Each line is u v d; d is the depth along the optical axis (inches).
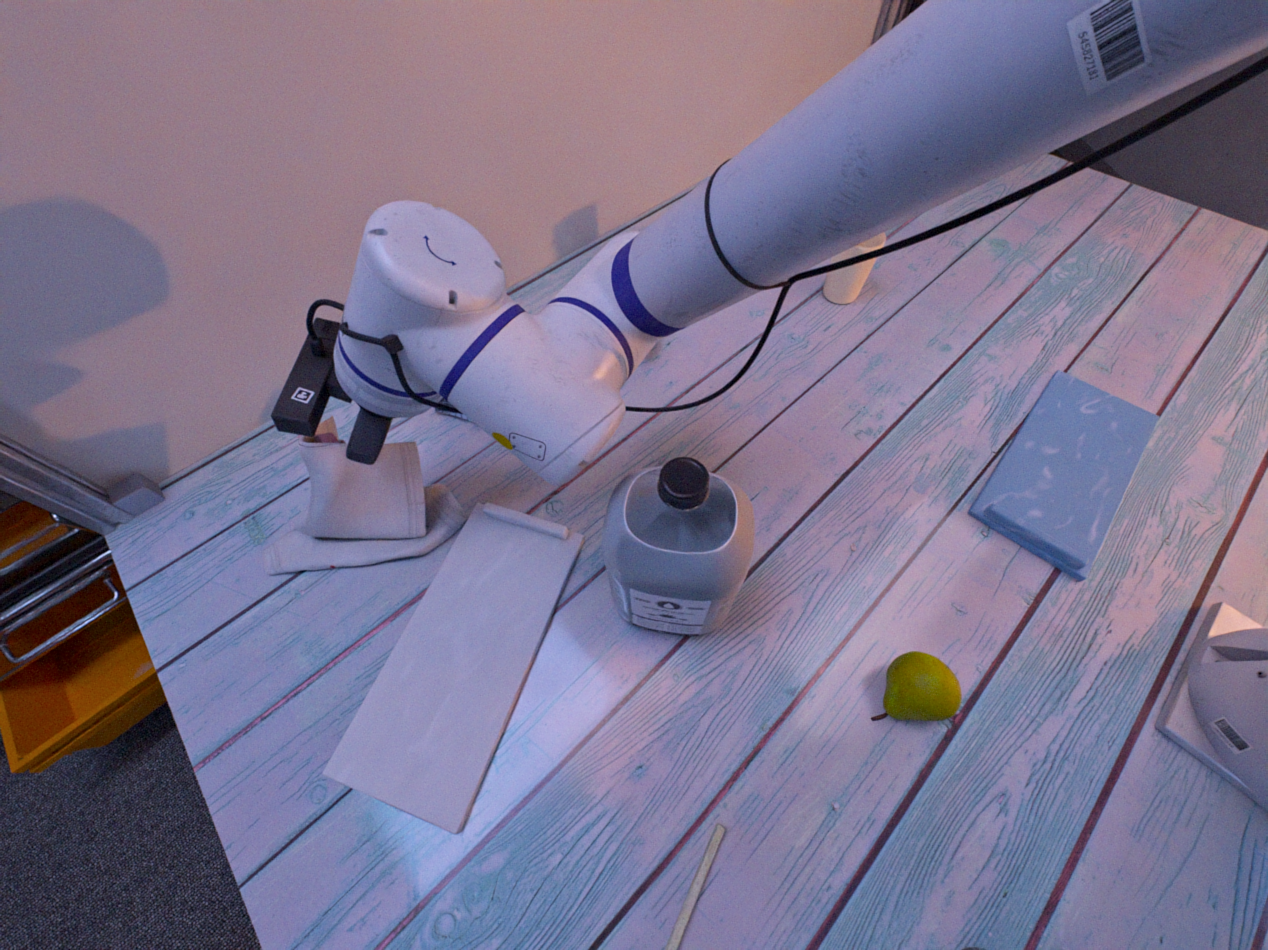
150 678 43.57
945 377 31.27
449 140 27.59
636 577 16.97
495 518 26.04
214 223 22.82
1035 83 7.61
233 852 19.11
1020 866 18.44
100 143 19.02
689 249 13.30
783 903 18.01
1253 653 20.03
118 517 26.35
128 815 46.99
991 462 27.85
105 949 41.98
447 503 27.01
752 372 31.80
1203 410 29.51
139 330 23.34
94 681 47.84
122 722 45.48
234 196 22.72
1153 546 25.02
